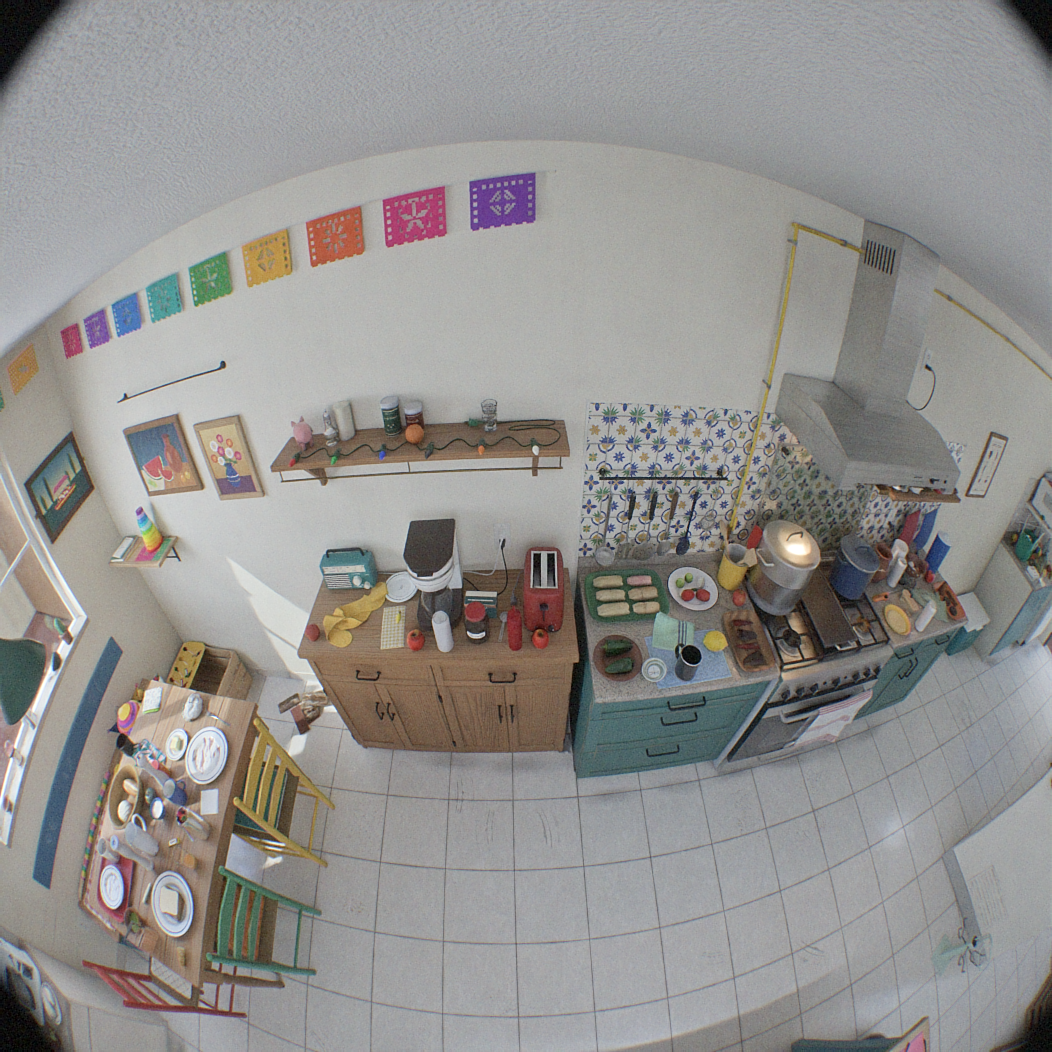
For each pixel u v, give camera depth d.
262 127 0.363
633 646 1.596
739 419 1.523
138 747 1.204
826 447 1.187
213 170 0.465
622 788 2.045
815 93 0.238
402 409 1.459
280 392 1.369
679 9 0.169
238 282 1.101
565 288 1.242
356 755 2.132
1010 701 1.857
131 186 0.287
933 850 1.356
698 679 1.493
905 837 1.500
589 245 1.161
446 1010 1.205
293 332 1.245
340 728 2.243
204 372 1.225
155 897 0.782
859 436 1.138
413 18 0.194
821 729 1.658
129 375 1.192
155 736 1.295
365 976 1.271
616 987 1.297
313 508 1.686
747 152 0.680
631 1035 1.107
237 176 0.607
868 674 1.539
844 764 1.961
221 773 1.265
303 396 1.390
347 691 1.768
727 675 1.497
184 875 0.913
